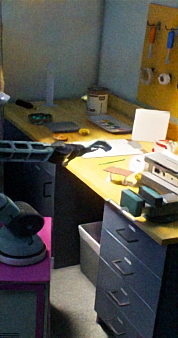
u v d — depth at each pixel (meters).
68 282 2.923
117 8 3.171
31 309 2.086
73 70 3.439
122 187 2.245
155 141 2.635
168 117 2.704
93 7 3.280
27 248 2.077
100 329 2.586
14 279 2.015
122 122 2.999
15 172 3.274
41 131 2.878
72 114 3.191
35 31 3.216
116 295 2.328
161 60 2.846
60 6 3.199
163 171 2.185
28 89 3.387
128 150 2.646
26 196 3.171
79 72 3.463
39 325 2.133
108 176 2.297
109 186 2.249
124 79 3.241
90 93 3.121
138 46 3.044
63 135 2.831
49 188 2.810
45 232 2.346
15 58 3.252
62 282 2.920
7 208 1.975
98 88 3.154
